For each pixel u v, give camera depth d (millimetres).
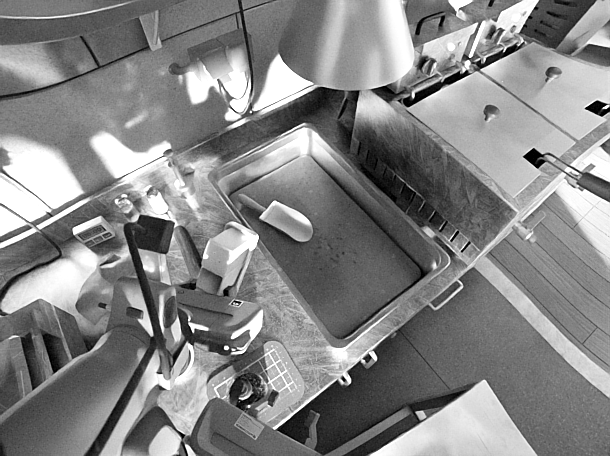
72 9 399
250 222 862
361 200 877
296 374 694
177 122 849
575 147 679
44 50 567
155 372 331
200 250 837
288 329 742
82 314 749
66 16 394
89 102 670
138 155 846
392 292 772
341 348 627
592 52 1183
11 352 530
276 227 809
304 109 1063
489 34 789
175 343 362
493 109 680
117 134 767
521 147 669
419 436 741
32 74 580
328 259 811
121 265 787
